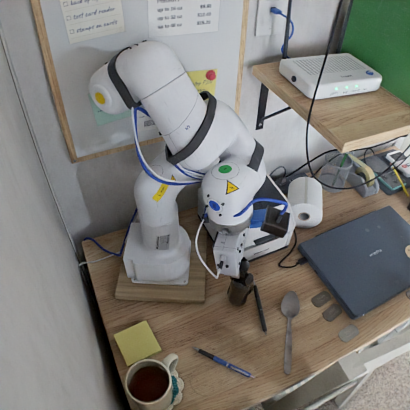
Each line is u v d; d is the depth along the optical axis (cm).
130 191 88.9
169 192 65.4
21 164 45.1
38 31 54.3
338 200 103.2
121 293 78.5
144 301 79.2
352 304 76.5
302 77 64.6
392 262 84.6
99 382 53.2
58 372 29.6
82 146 73.0
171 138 51.3
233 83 78.2
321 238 89.8
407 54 61.4
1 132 36.6
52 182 77.2
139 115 73.8
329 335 74.0
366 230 91.9
